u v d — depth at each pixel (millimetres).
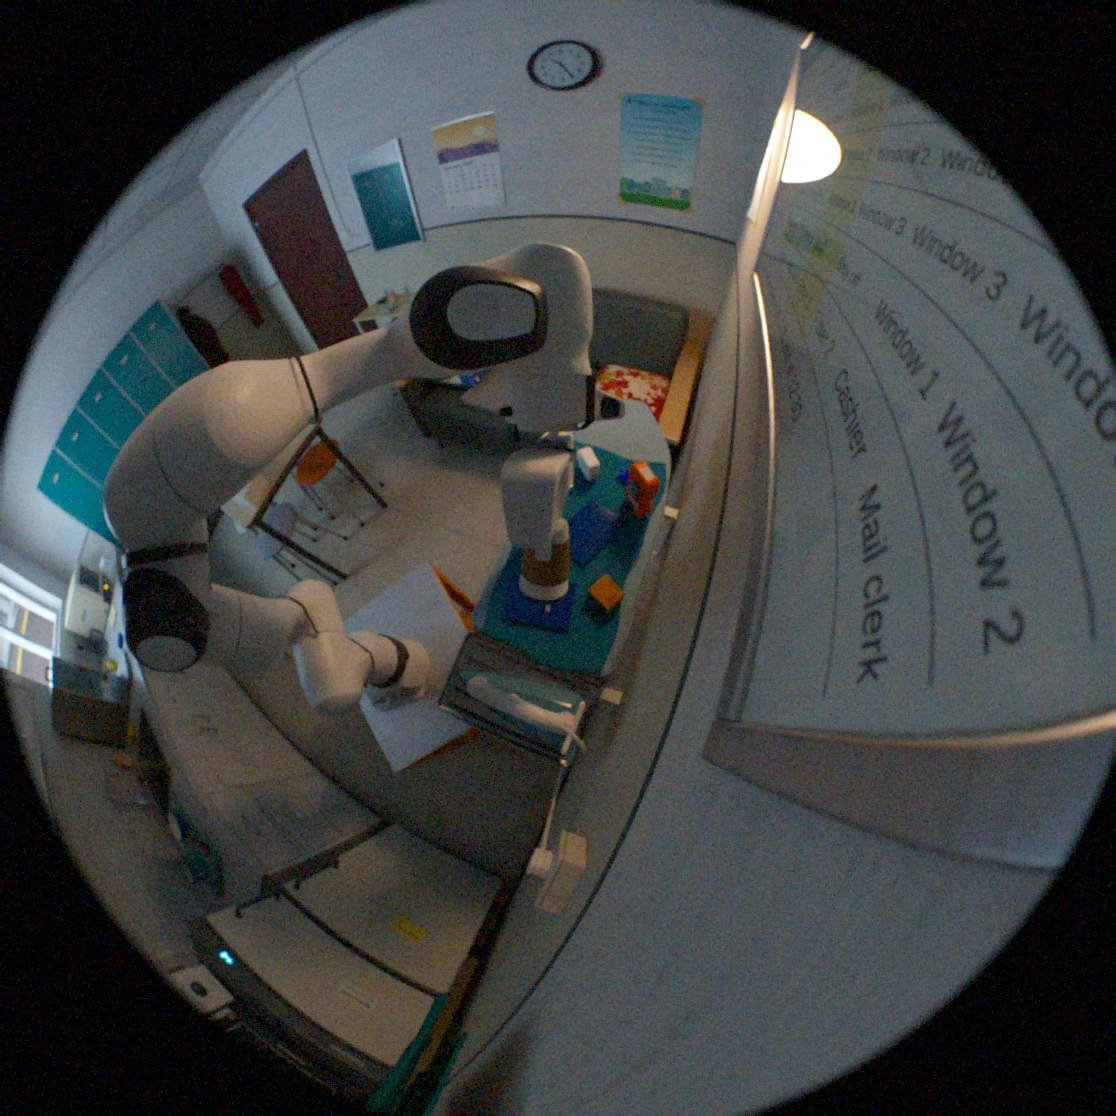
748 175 503
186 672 880
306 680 386
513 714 463
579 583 667
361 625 811
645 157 579
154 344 609
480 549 1608
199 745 596
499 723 580
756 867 71
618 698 612
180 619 141
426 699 737
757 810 92
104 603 575
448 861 955
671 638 388
